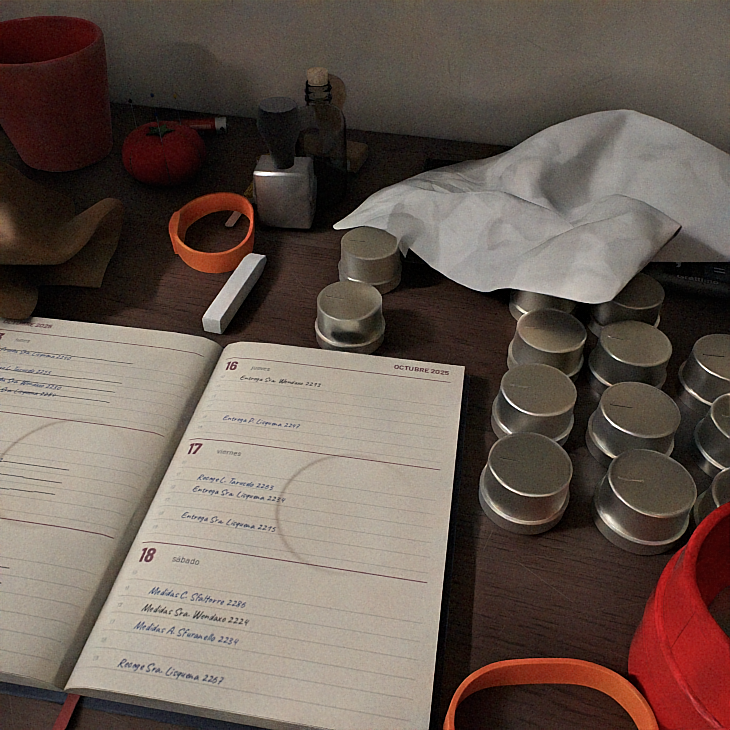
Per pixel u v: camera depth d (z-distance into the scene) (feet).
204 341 1.418
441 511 1.121
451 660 0.992
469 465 1.240
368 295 1.432
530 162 1.746
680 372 1.361
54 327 1.441
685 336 1.486
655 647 0.864
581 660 0.939
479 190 1.817
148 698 0.916
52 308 1.551
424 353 1.448
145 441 1.227
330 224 1.795
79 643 0.989
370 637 0.972
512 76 1.982
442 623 1.024
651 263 1.586
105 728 0.928
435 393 1.308
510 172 1.770
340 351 1.426
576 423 1.311
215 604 1.006
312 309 1.550
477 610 1.046
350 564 1.053
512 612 1.044
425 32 1.957
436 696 0.950
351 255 1.533
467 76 2.011
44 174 1.974
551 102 2.005
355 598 1.014
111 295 1.585
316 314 1.538
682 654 0.813
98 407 1.280
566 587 1.073
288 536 1.086
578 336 1.342
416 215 1.594
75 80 1.812
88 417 1.262
